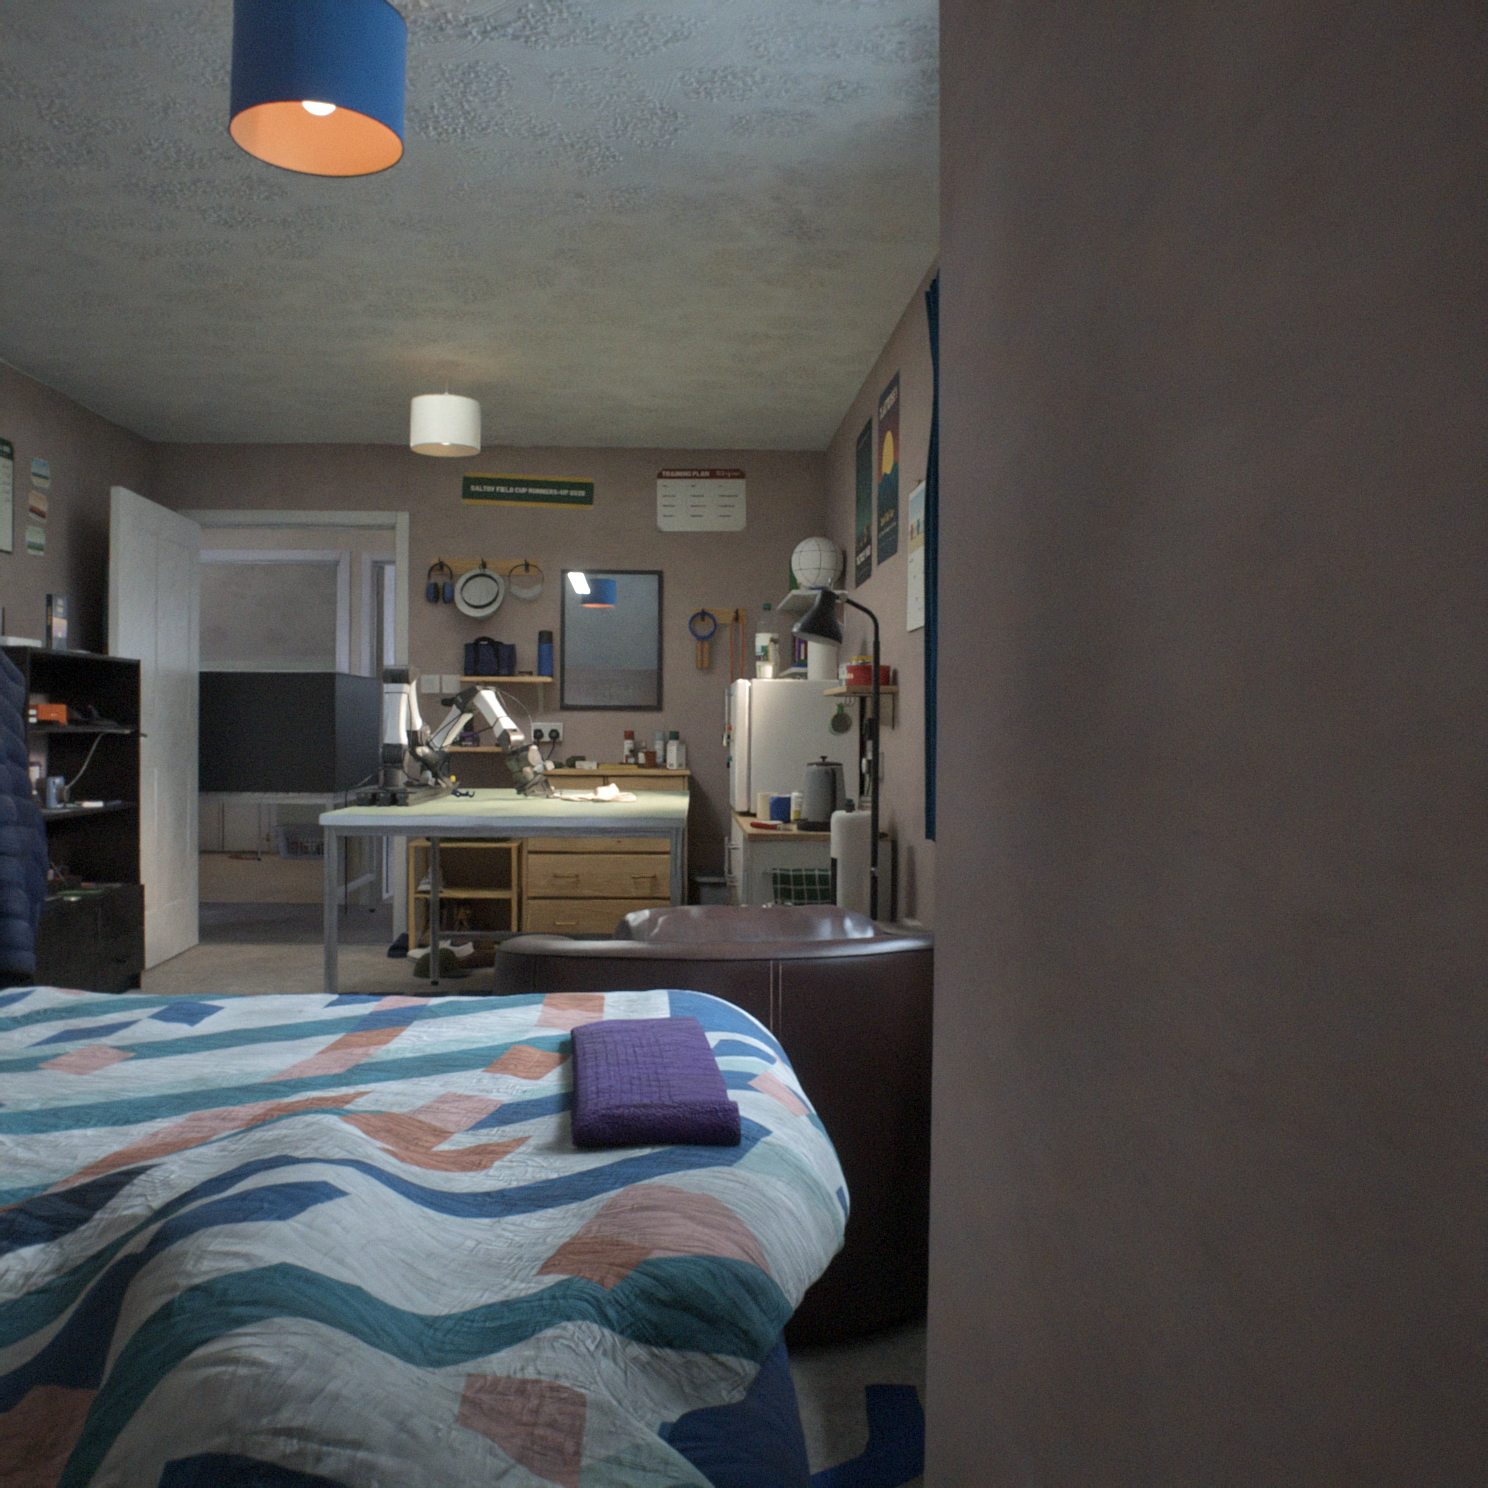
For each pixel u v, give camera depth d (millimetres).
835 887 3800
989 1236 523
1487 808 204
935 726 3023
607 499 5989
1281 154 274
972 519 567
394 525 5945
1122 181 375
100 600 5359
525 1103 1304
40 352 4418
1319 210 258
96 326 4133
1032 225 471
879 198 3123
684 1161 1116
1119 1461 365
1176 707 335
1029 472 476
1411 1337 221
